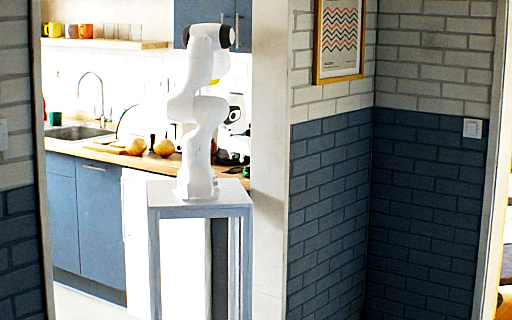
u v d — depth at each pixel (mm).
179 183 2857
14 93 1839
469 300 3356
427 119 3333
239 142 3277
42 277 1995
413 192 3438
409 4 3285
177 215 2707
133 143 3625
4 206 1865
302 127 2995
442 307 3445
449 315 3433
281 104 2864
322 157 3156
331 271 3378
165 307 3636
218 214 2735
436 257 3423
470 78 3177
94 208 3879
